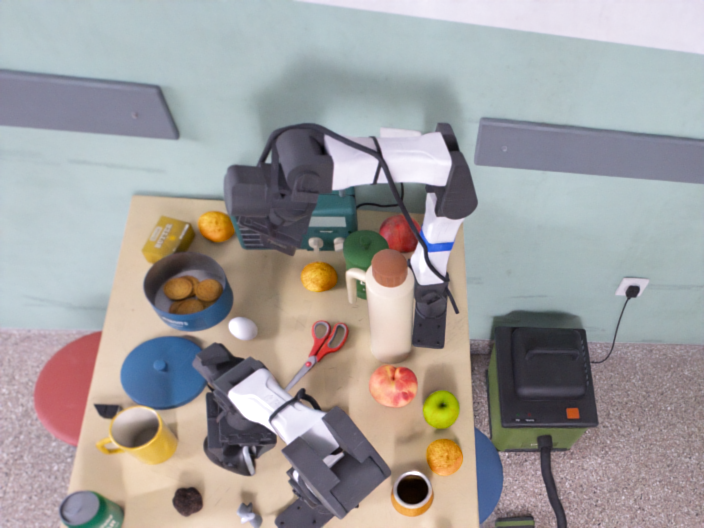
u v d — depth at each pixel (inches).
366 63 43.95
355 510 45.10
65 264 61.48
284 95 45.80
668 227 63.87
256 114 47.13
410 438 48.13
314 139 33.72
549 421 70.32
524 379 68.62
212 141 49.12
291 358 48.90
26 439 69.80
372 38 42.26
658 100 48.98
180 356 46.56
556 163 53.31
